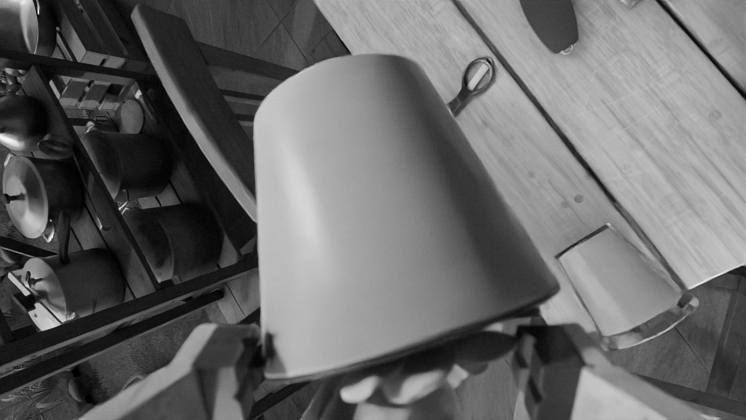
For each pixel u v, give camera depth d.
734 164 0.354
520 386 0.100
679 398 0.407
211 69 0.617
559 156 0.414
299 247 0.096
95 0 1.734
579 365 0.084
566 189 0.415
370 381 0.083
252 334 0.099
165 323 1.505
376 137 0.099
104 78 1.553
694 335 1.028
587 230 0.412
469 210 0.095
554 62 0.404
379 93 0.105
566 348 0.089
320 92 0.105
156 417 0.080
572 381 0.086
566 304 0.431
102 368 2.274
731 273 0.874
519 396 0.459
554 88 0.407
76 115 2.040
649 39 0.368
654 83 0.371
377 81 0.107
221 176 0.516
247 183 0.510
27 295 1.131
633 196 0.391
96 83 1.689
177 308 1.569
